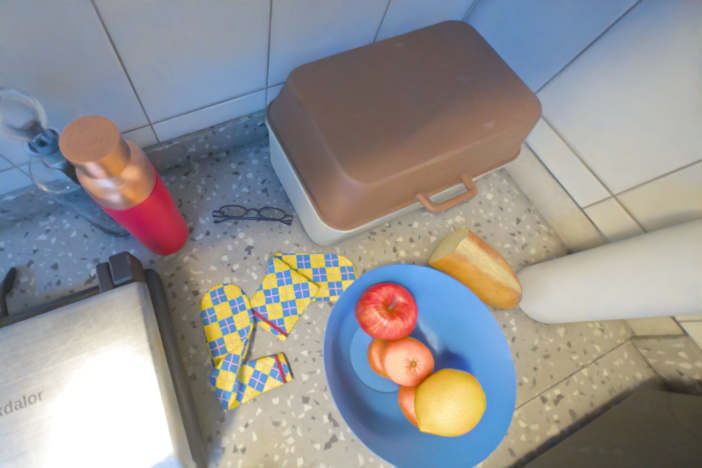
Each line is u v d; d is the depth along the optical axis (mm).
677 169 343
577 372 424
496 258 400
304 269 454
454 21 400
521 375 418
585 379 420
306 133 349
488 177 525
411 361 328
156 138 439
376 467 375
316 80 356
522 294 441
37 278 435
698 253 267
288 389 400
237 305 432
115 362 303
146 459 273
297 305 434
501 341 338
